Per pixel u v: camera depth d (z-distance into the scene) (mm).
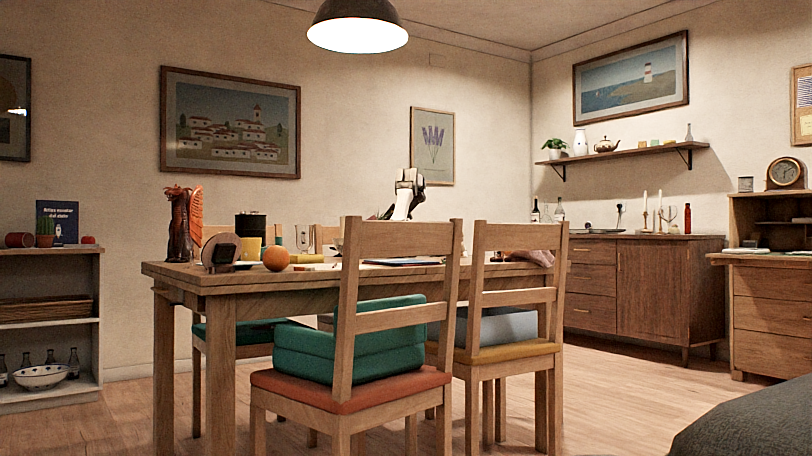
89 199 3202
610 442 2302
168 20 3450
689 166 3950
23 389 2808
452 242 1545
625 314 3854
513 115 5084
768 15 3539
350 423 1322
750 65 3626
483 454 2180
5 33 2992
